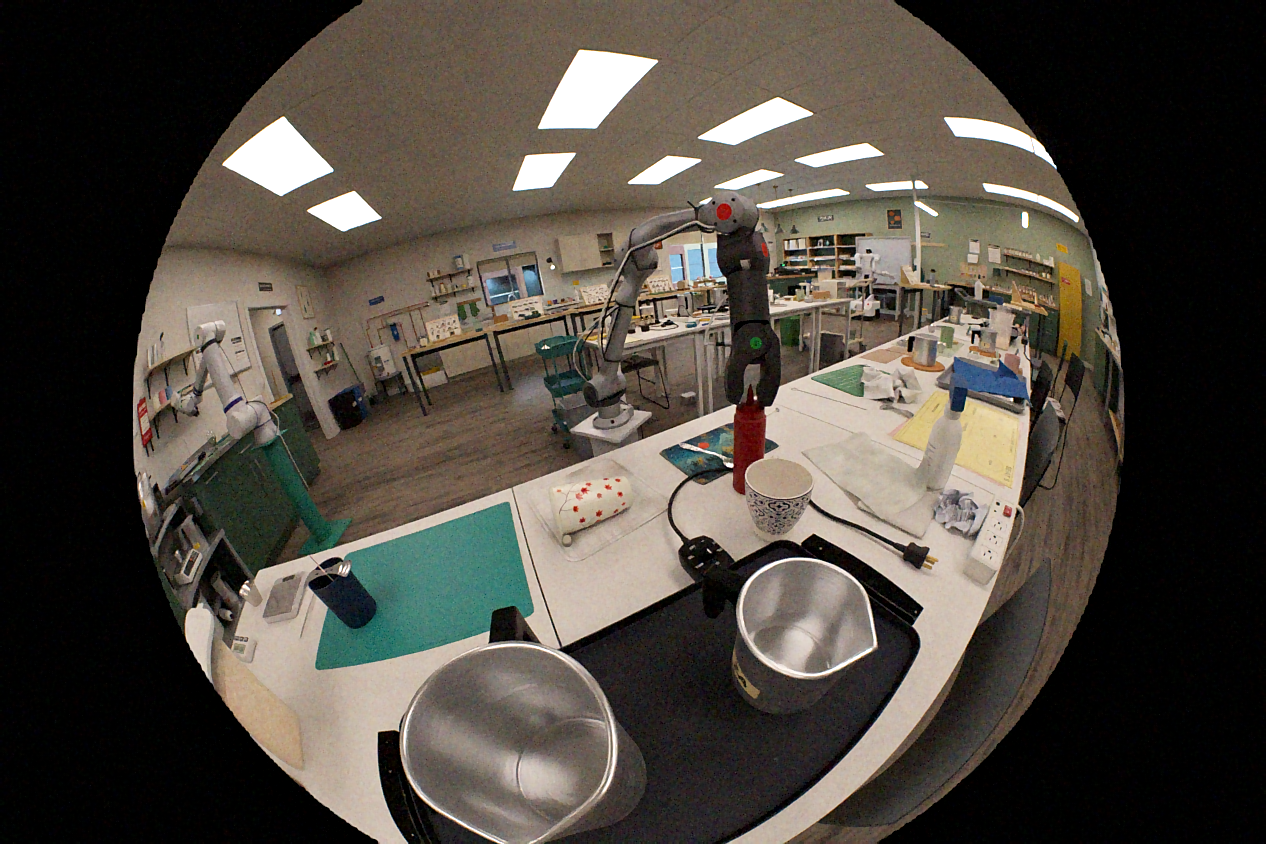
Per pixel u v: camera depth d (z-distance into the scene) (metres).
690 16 0.901
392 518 1.792
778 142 2.902
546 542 0.518
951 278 4.384
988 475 0.412
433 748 0.107
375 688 0.262
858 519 0.439
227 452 1.110
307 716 0.175
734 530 0.481
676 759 0.177
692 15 0.889
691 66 1.470
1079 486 0.660
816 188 4.987
